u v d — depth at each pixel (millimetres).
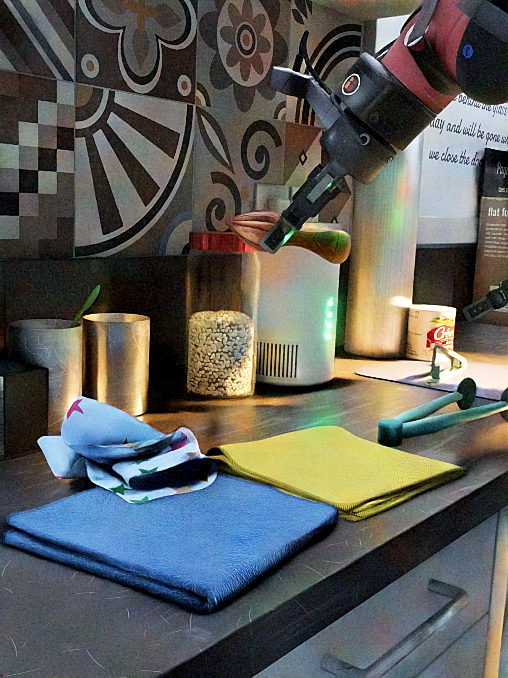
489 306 1112
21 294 964
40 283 983
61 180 1010
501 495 815
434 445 898
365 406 1065
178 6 1125
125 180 1091
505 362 1433
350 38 1463
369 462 809
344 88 826
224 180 1248
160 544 571
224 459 777
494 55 687
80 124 1021
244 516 639
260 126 1298
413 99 820
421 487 747
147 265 1118
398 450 859
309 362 1143
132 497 653
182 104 1156
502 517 898
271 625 518
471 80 712
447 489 755
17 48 938
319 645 619
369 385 1195
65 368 880
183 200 1183
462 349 1554
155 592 525
